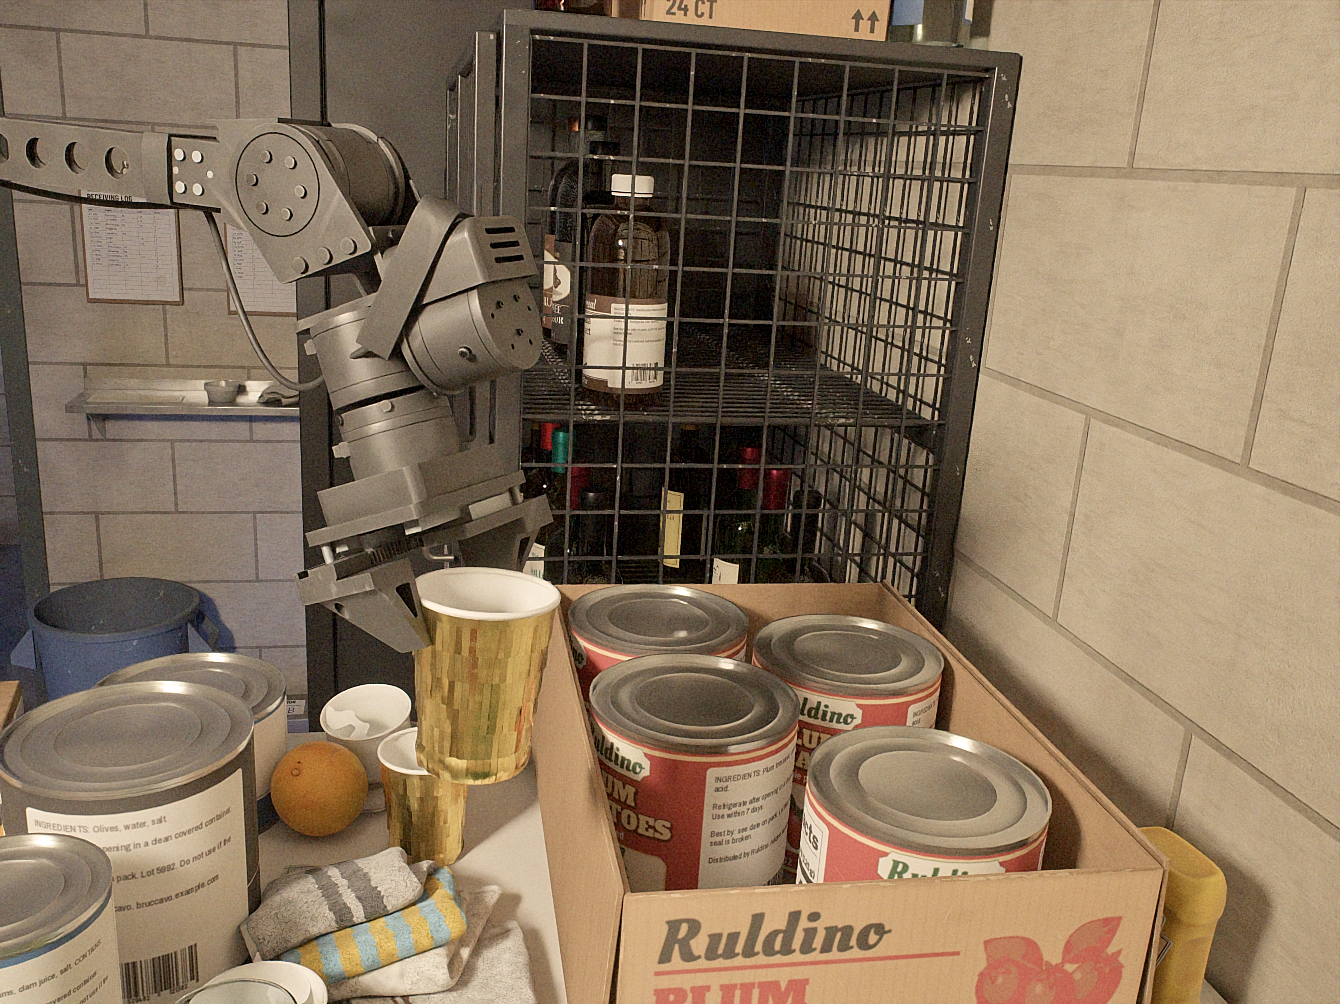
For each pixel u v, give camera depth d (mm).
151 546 3213
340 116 1748
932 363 1339
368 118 1757
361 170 575
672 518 1876
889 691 898
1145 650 954
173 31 2863
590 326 1215
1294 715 795
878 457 1492
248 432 3178
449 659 574
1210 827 878
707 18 1111
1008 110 1145
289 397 3035
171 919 744
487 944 836
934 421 1233
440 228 537
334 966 763
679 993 653
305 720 3264
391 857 850
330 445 1895
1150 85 946
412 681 2034
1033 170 1122
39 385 3034
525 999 775
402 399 577
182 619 2975
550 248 1580
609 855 659
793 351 1685
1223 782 864
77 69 2845
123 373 3068
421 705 596
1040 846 728
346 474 1905
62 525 3148
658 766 802
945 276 1306
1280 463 807
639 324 1198
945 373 1306
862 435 1544
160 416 3119
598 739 838
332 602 561
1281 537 806
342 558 579
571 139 1826
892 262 1448
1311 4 778
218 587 3284
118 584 3194
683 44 1088
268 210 565
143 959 742
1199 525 889
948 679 975
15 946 565
